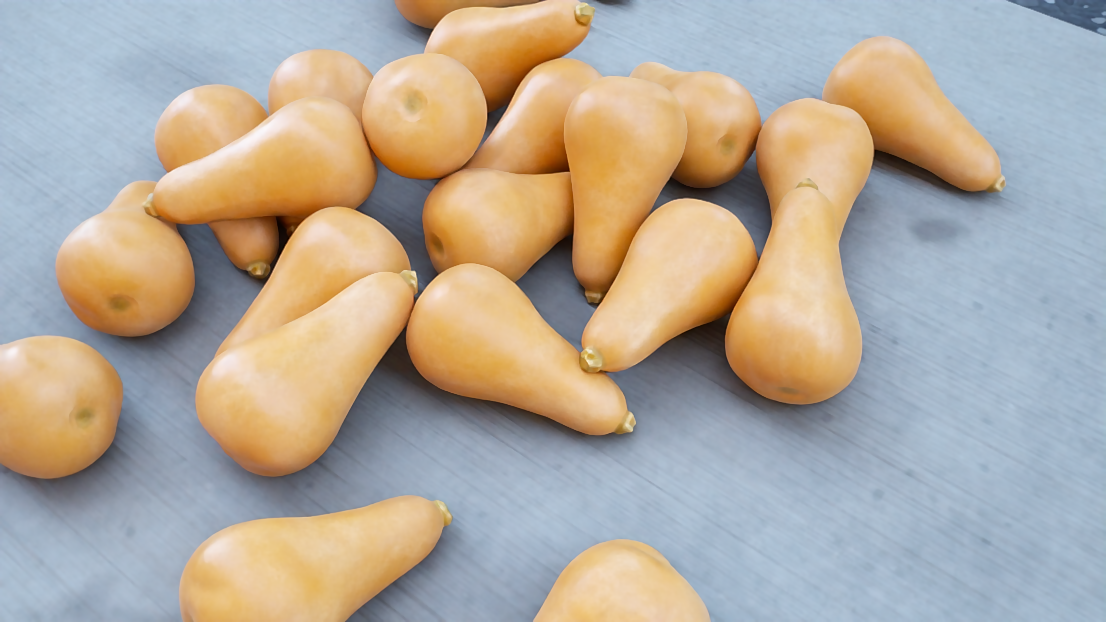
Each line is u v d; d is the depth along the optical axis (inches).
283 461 18.72
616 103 21.49
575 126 21.97
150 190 23.46
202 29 29.49
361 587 17.29
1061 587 18.63
